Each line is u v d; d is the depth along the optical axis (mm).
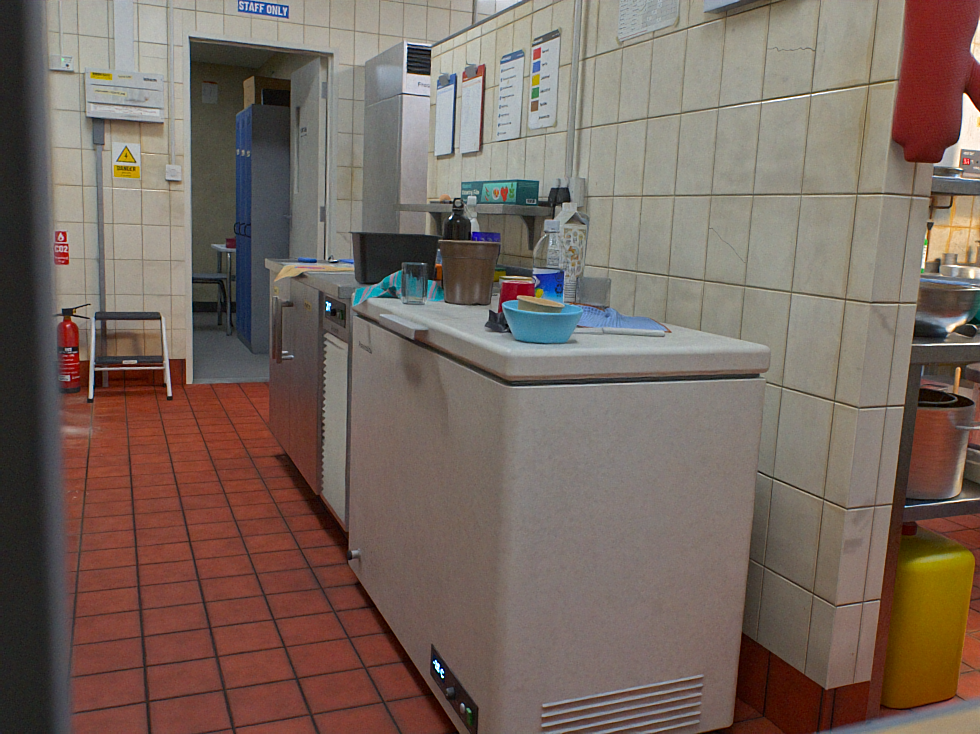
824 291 1801
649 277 2388
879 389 1738
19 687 142
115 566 2660
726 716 1847
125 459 3773
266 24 5260
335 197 5584
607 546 1660
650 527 1691
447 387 1805
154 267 5245
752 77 1988
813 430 1838
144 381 5330
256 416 4664
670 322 2302
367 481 2400
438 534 1876
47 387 137
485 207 2967
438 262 3338
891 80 1638
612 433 1622
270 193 6511
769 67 1936
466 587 1731
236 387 5393
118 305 5204
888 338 1724
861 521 1779
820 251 1809
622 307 2518
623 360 1605
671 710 1787
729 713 1849
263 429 4395
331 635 2290
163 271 5268
